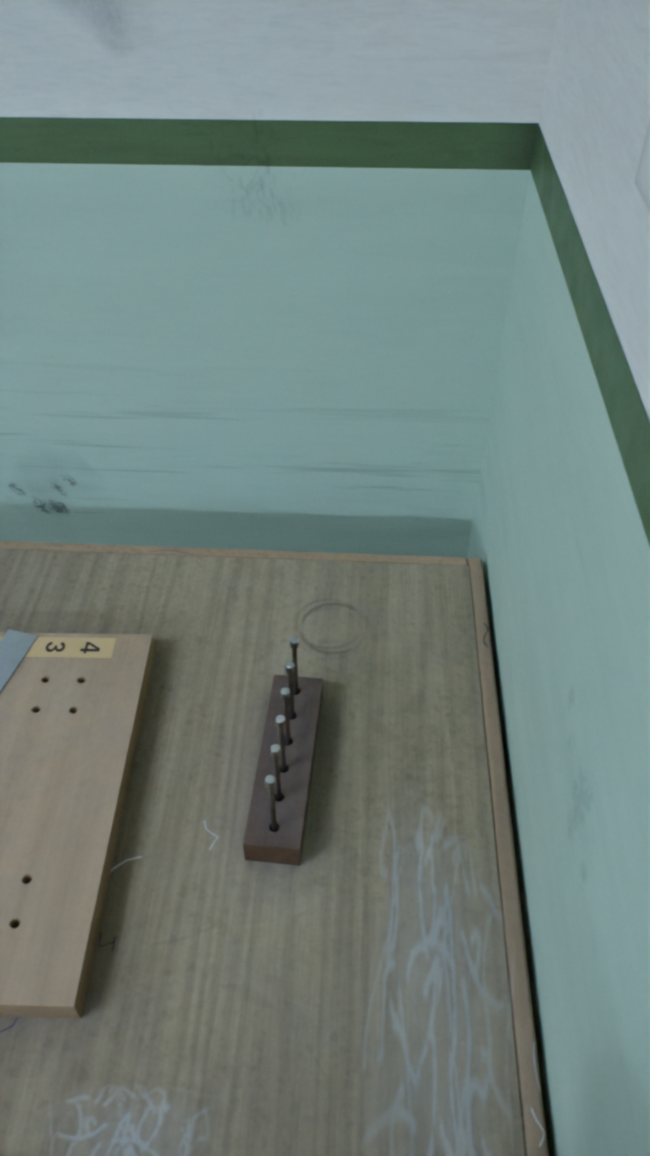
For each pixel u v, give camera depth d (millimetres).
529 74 633
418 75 638
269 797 569
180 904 586
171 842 619
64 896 568
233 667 733
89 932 552
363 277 753
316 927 574
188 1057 519
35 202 723
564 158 564
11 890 572
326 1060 517
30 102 667
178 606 784
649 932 354
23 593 797
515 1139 488
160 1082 510
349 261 743
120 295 779
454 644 749
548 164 611
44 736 658
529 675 612
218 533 983
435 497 926
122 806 635
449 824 627
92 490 948
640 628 379
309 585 801
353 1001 541
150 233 736
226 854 612
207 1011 538
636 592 386
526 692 620
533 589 609
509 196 696
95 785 628
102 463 920
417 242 727
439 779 654
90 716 671
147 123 673
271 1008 539
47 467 928
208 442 891
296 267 750
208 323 794
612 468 429
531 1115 497
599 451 454
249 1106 501
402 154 678
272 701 678
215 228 729
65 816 610
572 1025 465
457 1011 536
